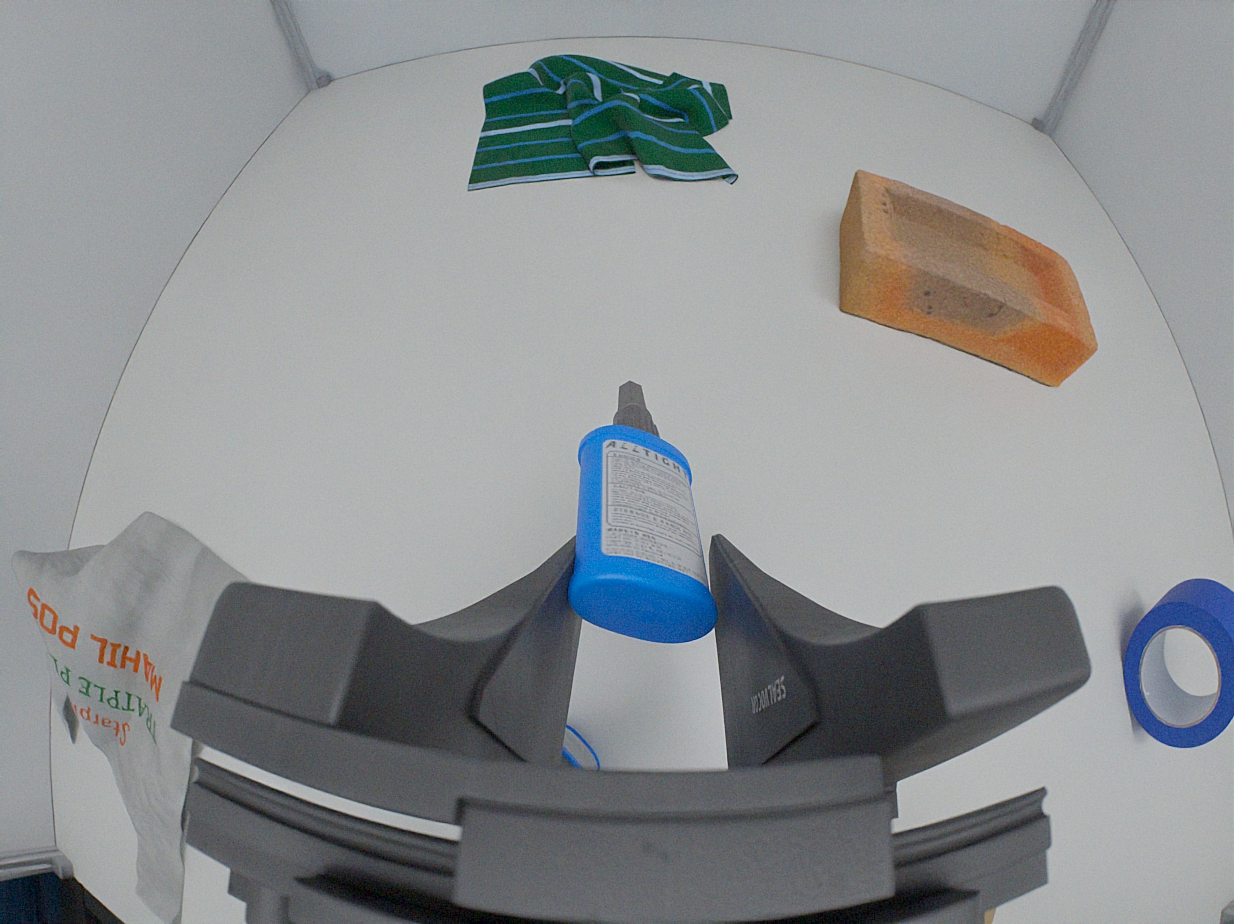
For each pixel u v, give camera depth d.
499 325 0.352
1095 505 0.271
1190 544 0.243
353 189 0.440
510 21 0.532
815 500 0.292
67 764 0.221
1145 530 0.257
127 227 0.341
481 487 0.307
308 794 0.236
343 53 0.548
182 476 0.325
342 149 0.480
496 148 0.441
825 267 0.360
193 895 0.191
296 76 0.544
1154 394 0.303
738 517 0.291
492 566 0.288
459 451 0.317
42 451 0.273
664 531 0.134
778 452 0.304
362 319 0.365
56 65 0.157
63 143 0.210
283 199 0.453
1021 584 0.258
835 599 0.269
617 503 0.136
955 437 0.301
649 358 0.334
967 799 0.210
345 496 0.309
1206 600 0.147
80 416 0.324
